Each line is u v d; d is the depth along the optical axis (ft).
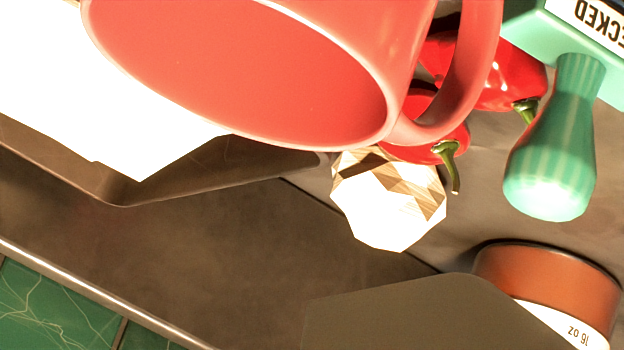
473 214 2.129
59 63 1.661
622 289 2.203
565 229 2.065
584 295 2.110
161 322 2.099
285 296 2.219
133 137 1.799
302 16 1.029
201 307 2.136
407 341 0.328
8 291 2.047
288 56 1.287
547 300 2.094
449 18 1.629
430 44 1.609
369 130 1.189
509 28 1.455
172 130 1.731
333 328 0.343
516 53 1.561
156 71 1.247
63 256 2.026
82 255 2.042
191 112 1.259
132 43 1.228
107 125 1.792
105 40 1.196
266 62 1.286
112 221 2.075
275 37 1.295
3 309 2.039
